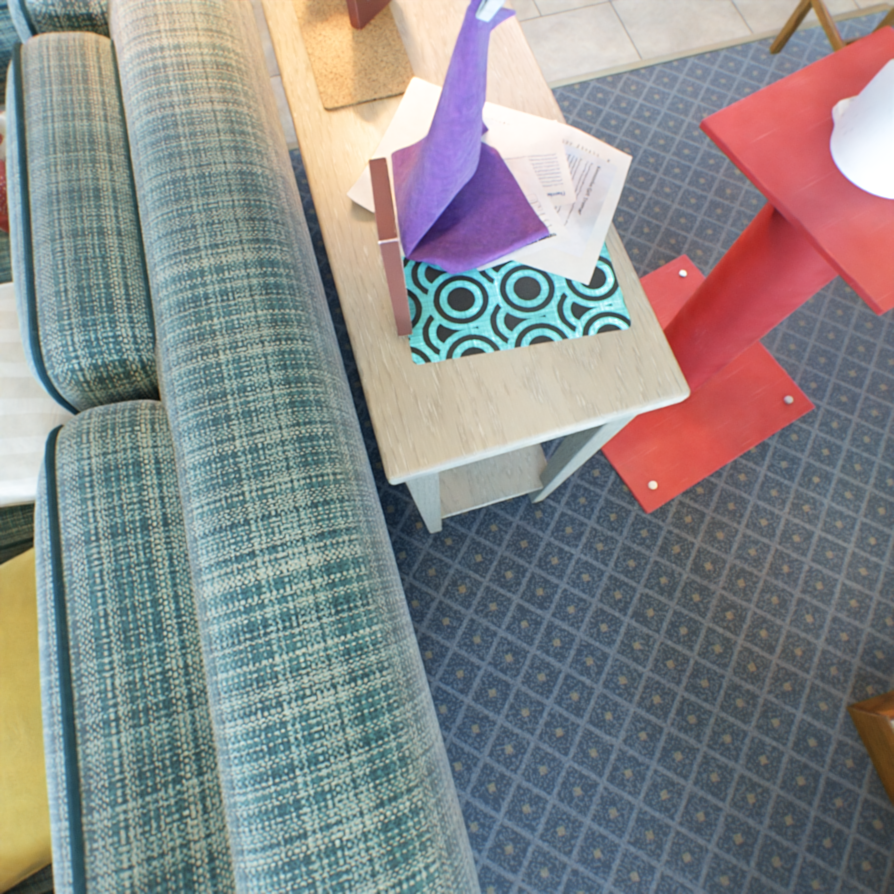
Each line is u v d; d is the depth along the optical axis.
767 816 1.095
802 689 1.166
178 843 0.369
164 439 0.466
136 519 0.432
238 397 0.463
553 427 0.536
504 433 0.535
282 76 0.683
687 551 1.257
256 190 0.543
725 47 1.740
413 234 0.569
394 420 0.540
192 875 0.364
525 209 0.609
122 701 0.392
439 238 0.594
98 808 0.371
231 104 0.575
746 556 1.253
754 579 1.237
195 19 0.607
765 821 1.093
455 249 0.583
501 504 1.294
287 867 0.361
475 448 0.530
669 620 1.211
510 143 0.643
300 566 0.423
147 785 0.377
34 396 0.792
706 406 1.353
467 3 0.719
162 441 0.465
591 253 0.595
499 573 1.245
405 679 0.430
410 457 0.528
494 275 0.588
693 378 1.209
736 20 1.779
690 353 1.130
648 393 0.547
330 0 0.717
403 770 0.394
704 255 1.503
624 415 0.550
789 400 1.346
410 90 0.667
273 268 0.515
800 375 1.391
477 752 1.134
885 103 0.619
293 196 0.595
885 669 1.177
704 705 1.158
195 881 0.363
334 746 0.385
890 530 1.269
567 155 0.638
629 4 1.805
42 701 0.409
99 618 0.407
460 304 0.578
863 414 1.357
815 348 1.414
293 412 0.466
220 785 0.392
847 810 1.097
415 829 0.383
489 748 1.136
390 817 0.378
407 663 0.441
